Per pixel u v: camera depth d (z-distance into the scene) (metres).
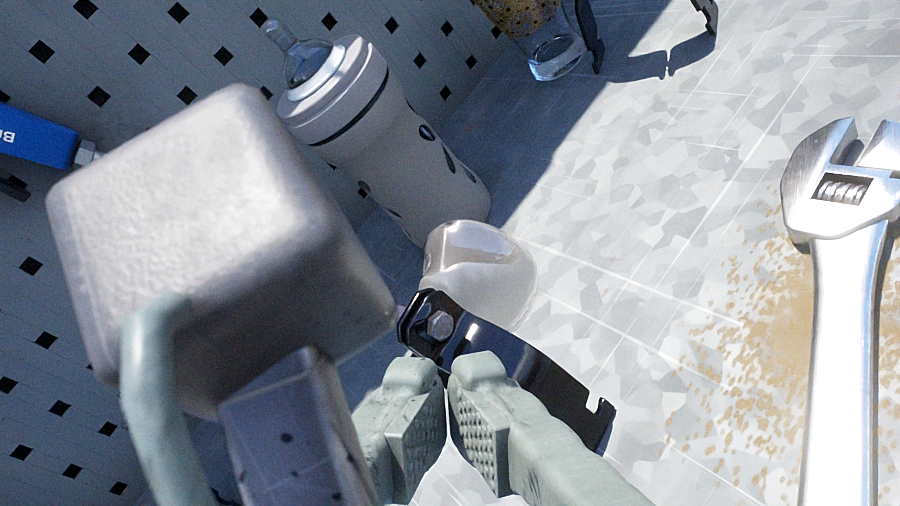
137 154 0.057
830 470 0.211
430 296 0.249
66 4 0.368
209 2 0.411
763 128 0.328
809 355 0.239
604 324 0.315
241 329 0.052
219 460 0.445
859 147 0.288
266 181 0.053
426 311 0.247
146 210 0.054
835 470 0.211
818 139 0.285
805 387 0.239
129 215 0.054
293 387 0.059
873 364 0.231
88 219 0.054
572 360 0.313
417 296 0.253
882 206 0.250
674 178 0.345
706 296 0.290
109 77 0.391
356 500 0.059
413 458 0.170
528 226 0.395
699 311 0.287
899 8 0.322
